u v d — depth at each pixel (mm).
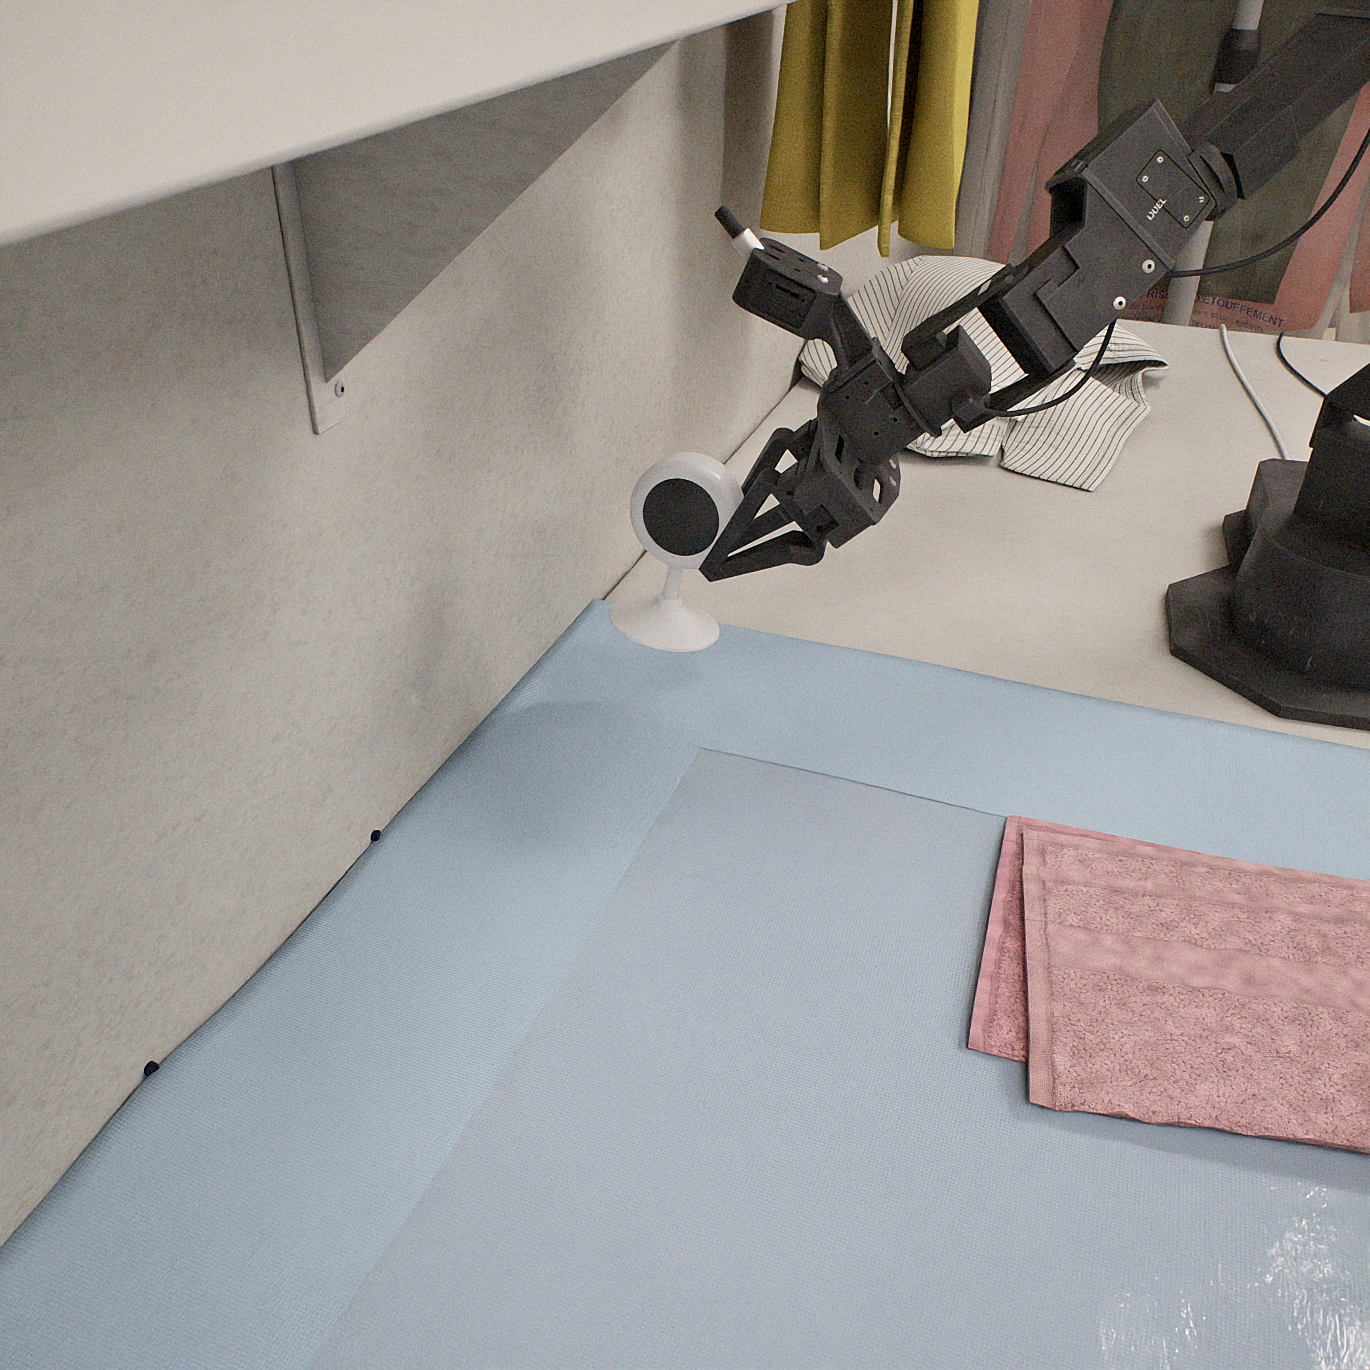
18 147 102
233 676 543
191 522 499
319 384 553
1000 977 594
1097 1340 459
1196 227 608
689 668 829
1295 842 690
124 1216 494
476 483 709
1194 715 794
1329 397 810
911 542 991
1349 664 803
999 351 1146
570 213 751
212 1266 479
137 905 516
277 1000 586
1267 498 935
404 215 502
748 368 1145
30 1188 493
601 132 768
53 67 104
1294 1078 538
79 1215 495
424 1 149
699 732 770
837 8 873
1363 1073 541
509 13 167
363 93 142
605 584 924
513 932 626
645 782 728
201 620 516
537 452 774
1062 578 943
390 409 614
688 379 1002
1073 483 1079
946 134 880
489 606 755
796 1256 484
